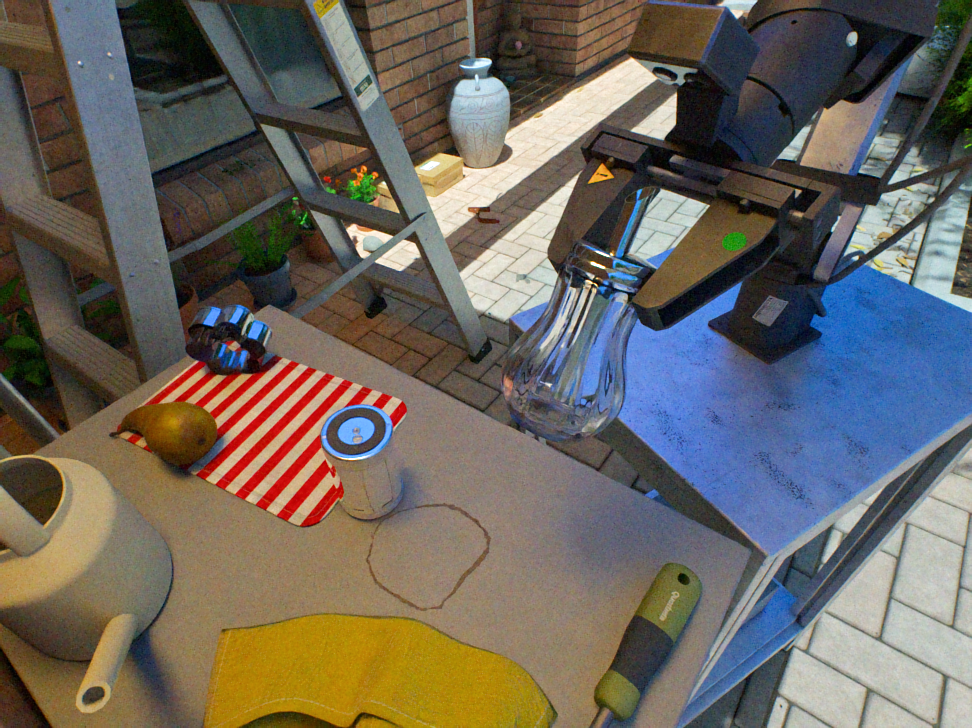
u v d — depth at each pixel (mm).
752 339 624
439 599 440
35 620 375
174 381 650
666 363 626
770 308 590
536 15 3873
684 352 637
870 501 1406
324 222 1744
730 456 528
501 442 552
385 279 1801
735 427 552
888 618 1201
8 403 632
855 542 882
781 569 1295
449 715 351
